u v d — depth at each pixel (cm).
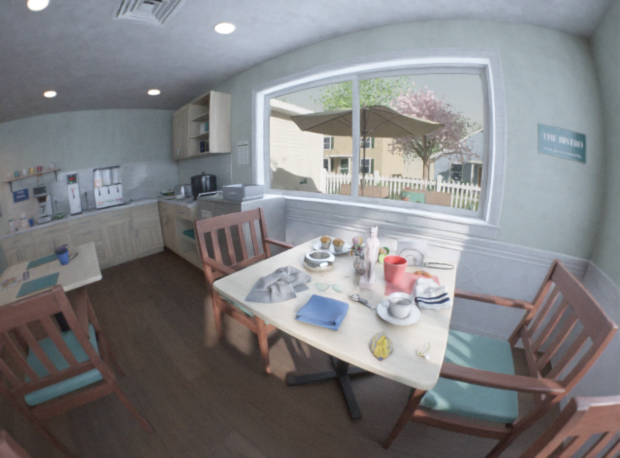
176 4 81.3
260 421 89.1
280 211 211.0
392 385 110.7
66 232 184.8
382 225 168.9
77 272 84.7
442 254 146.7
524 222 106.7
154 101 260.7
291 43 160.3
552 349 44.1
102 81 146.9
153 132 308.3
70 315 45.1
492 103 106.3
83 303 69.9
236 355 135.8
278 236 214.7
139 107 268.4
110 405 73.0
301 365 130.5
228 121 244.8
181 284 224.7
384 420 88.0
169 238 299.3
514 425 38.8
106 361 69.2
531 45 66.8
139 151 296.8
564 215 86.7
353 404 97.4
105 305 165.0
